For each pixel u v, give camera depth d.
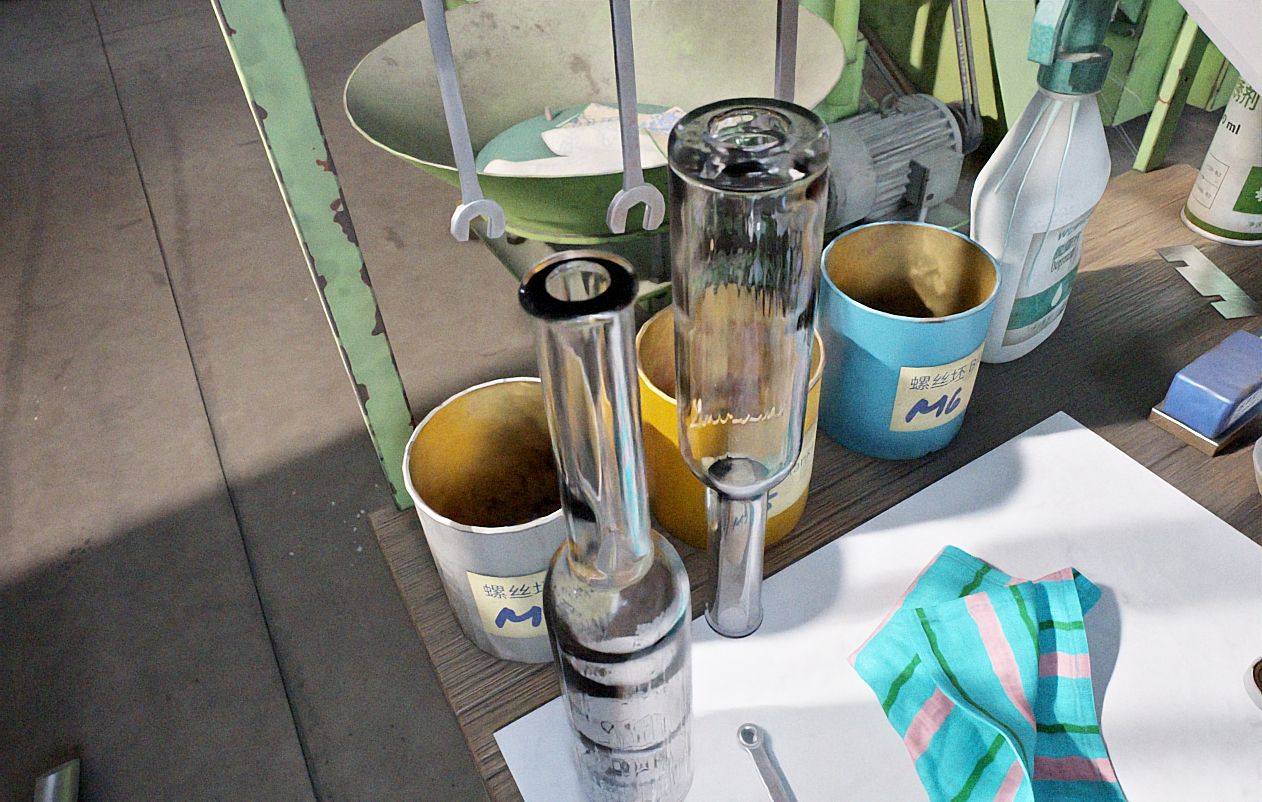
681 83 1.293
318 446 1.688
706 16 1.285
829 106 1.720
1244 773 0.349
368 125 1.036
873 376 0.457
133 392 1.865
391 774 1.183
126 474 1.673
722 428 0.306
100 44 3.710
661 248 1.145
